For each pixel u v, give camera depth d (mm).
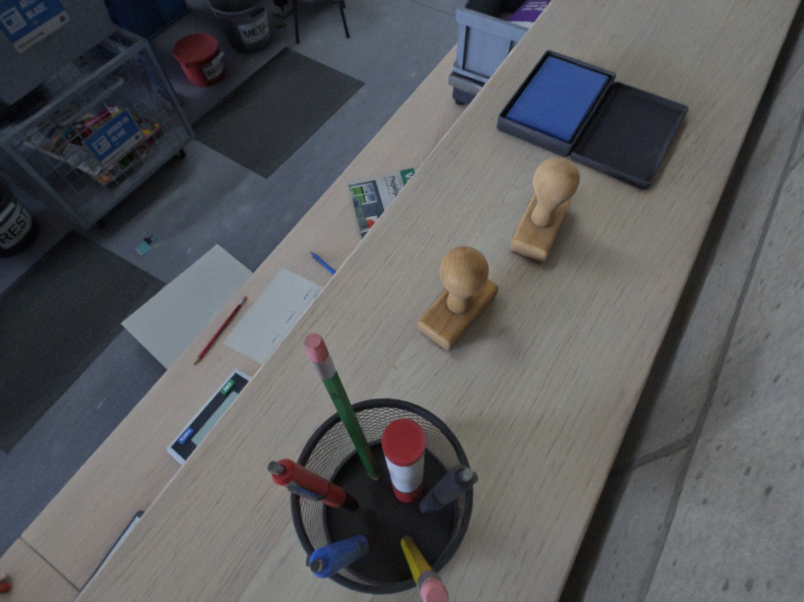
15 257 2230
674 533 221
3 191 2207
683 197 423
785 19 537
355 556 215
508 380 348
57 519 879
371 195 1211
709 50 515
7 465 1796
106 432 1847
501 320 370
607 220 413
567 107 458
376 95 2707
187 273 1960
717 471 212
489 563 294
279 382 349
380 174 1254
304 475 202
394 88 2732
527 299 378
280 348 362
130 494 897
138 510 884
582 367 351
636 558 246
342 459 323
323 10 3084
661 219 412
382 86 2741
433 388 346
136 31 2309
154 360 1982
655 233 406
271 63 2837
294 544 300
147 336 1832
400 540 298
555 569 292
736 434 213
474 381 348
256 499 313
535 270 390
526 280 386
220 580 292
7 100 1673
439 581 144
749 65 503
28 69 1682
